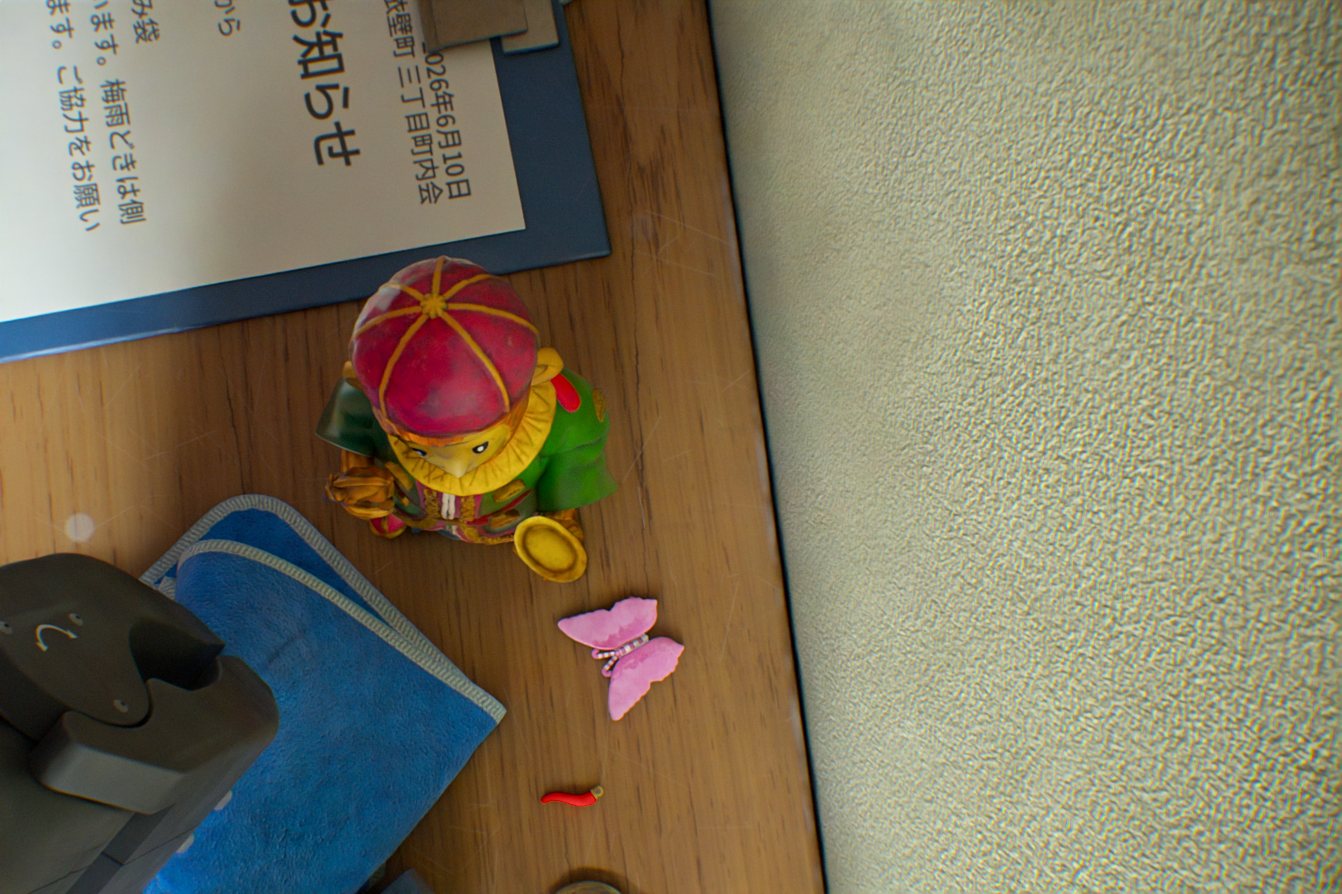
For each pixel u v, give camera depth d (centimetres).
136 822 40.0
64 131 59.7
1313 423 20.2
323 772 52.4
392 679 54.9
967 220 33.2
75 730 36.4
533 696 57.1
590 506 58.0
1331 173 19.2
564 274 59.2
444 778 55.1
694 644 57.3
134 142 59.6
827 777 54.8
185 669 46.5
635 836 56.4
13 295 58.9
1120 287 25.8
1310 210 19.7
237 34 60.2
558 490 52.6
